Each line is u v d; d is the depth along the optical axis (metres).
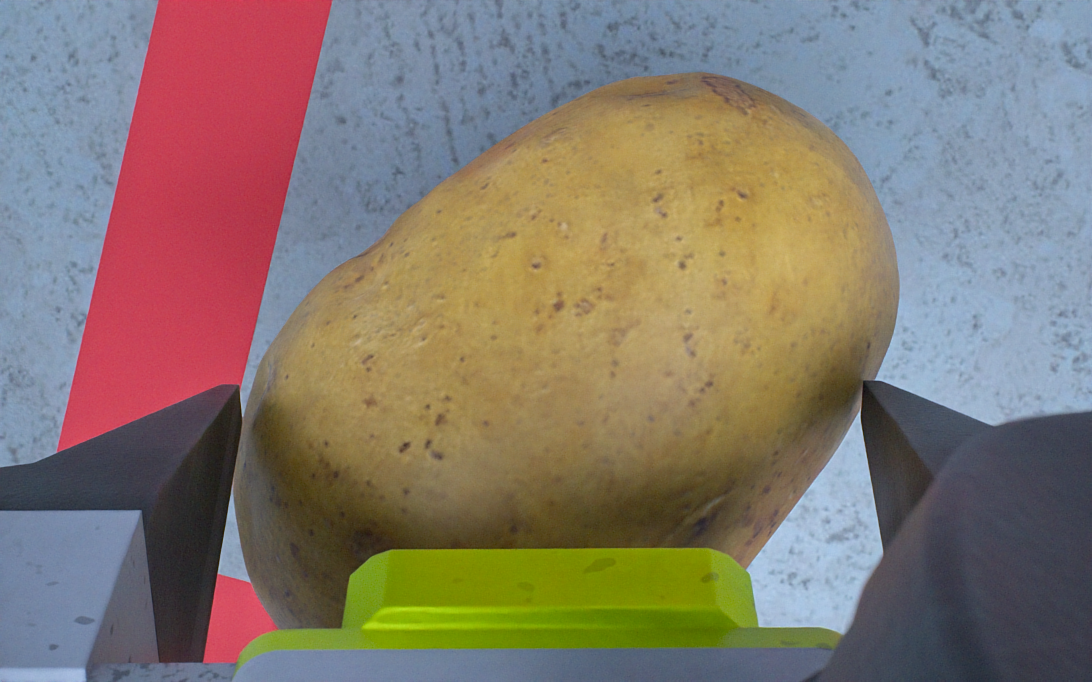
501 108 0.410
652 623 0.163
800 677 0.157
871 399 0.254
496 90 0.410
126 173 0.416
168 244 0.417
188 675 0.177
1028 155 0.404
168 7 0.412
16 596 0.186
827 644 0.161
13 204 0.419
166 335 0.419
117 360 0.421
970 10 0.402
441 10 0.409
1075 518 0.070
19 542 0.195
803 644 0.161
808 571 0.416
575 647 0.161
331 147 0.413
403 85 0.411
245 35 0.412
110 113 0.416
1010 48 0.402
